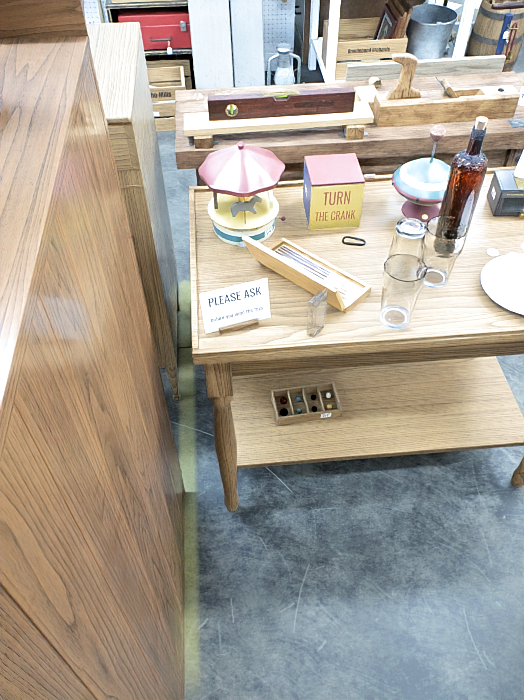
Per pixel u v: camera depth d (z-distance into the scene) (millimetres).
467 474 1974
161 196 1935
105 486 818
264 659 1617
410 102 1730
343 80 3406
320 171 1521
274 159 1469
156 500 1292
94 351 811
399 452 1798
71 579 632
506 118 1792
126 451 988
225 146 1710
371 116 1698
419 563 1783
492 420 1869
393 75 1963
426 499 1916
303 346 1308
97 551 750
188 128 1680
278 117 1708
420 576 1758
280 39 3765
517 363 2279
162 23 3326
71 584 631
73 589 637
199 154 1706
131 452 1033
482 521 1867
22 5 895
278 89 1929
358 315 1381
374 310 1391
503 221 1603
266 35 3741
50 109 782
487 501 1911
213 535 1844
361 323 1364
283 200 1676
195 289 1425
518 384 2214
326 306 1401
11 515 481
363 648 1633
